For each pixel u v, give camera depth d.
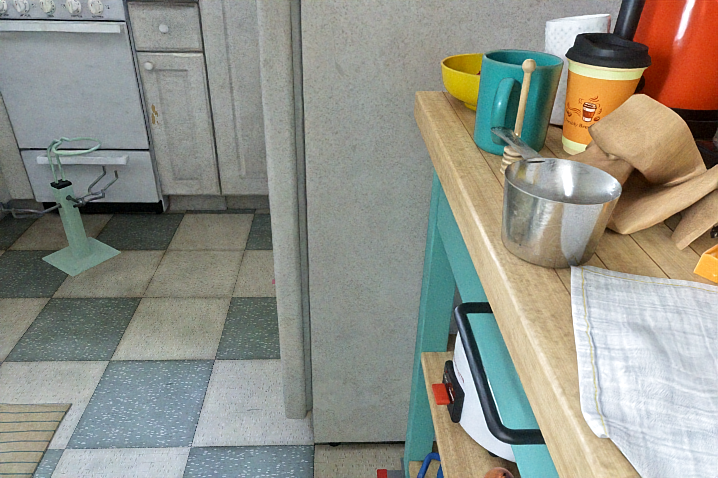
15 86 1.964
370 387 1.204
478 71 0.764
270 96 0.855
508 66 0.521
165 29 1.885
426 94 0.772
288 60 0.829
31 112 2.015
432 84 0.855
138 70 1.995
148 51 1.969
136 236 2.165
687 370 0.297
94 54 1.916
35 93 1.979
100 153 2.110
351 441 1.297
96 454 1.289
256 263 2.016
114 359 1.565
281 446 1.320
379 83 0.851
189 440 1.329
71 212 1.916
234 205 2.383
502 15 0.805
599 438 0.260
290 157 0.911
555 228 0.366
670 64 0.616
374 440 1.299
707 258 0.377
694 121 0.621
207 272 1.958
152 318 1.727
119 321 1.711
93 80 1.963
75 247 1.975
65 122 2.040
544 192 0.432
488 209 0.465
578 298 0.354
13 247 2.073
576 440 0.263
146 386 1.478
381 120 0.883
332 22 0.801
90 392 1.455
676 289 0.365
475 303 0.511
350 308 1.085
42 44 1.892
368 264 1.030
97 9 1.829
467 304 0.509
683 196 0.394
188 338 1.650
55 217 2.284
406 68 0.840
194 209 2.369
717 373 0.297
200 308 1.777
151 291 1.851
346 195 0.952
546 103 0.541
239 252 2.079
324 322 1.101
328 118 0.878
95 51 1.911
